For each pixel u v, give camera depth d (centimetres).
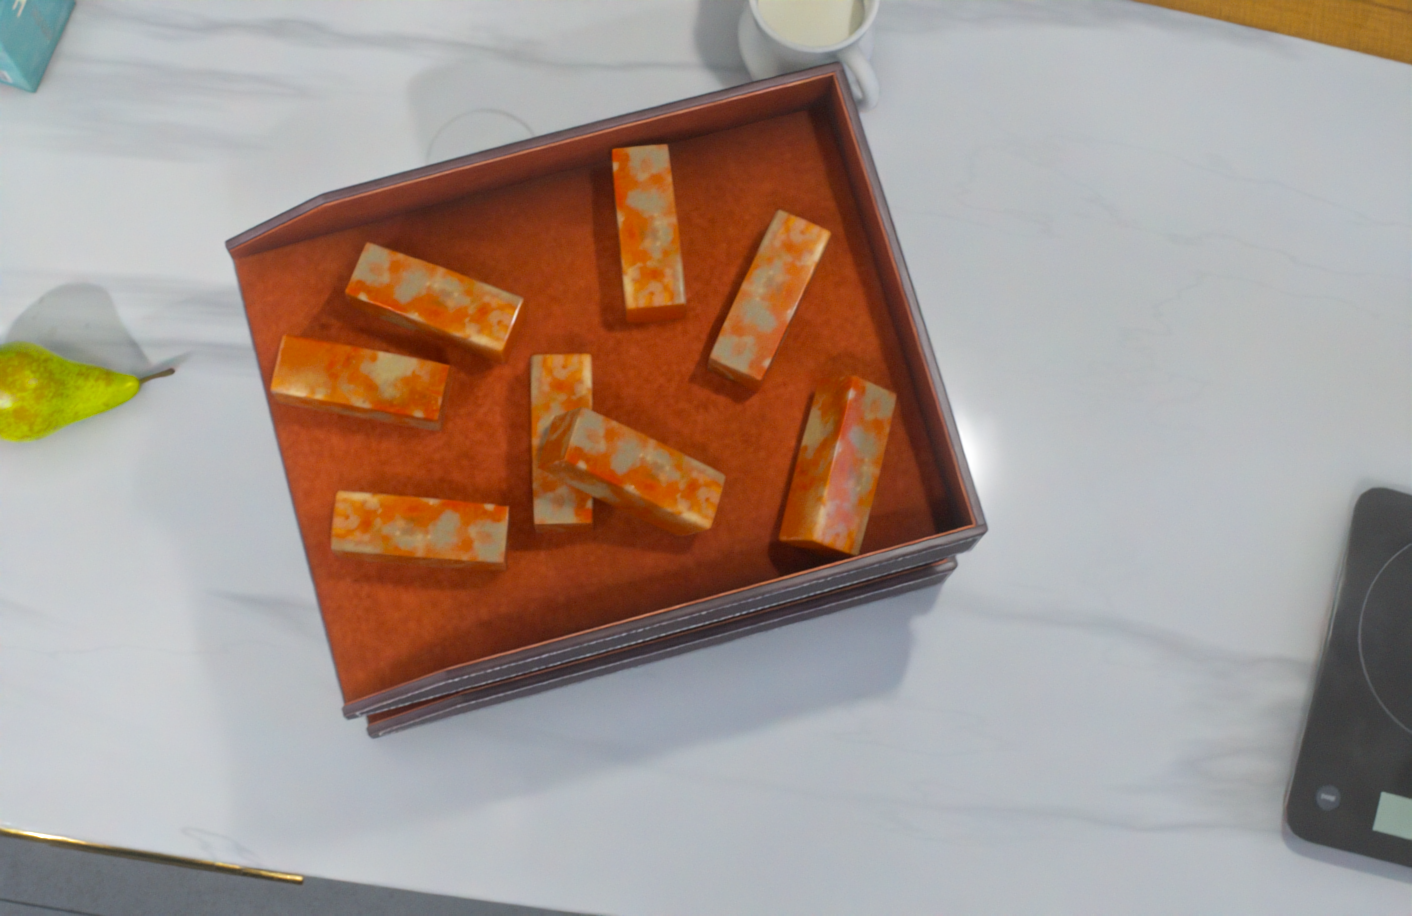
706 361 125.3
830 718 134.0
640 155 124.3
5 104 139.6
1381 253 140.1
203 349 137.0
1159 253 139.6
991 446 137.2
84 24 140.6
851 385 121.1
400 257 122.9
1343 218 140.4
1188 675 135.0
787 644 134.7
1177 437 137.6
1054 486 136.8
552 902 131.6
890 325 125.9
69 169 138.9
